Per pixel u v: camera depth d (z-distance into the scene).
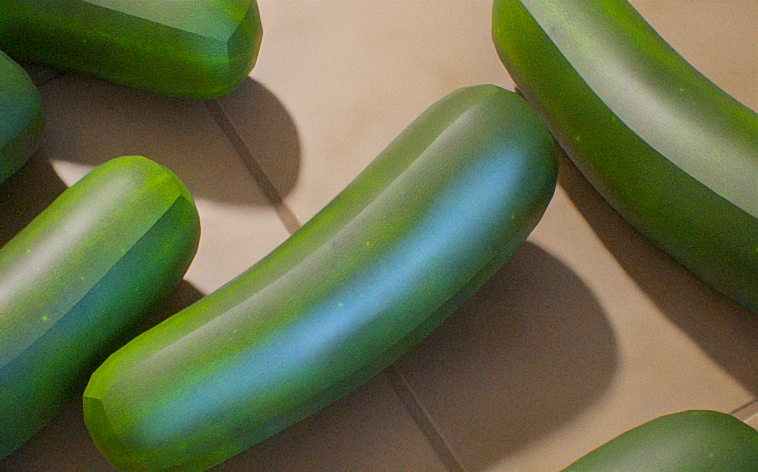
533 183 0.560
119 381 0.533
